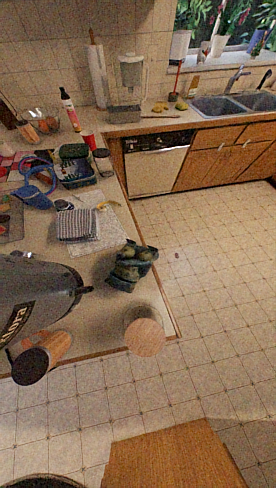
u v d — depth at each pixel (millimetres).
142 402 915
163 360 1014
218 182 1637
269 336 1070
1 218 520
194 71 961
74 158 641
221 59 1007
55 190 619
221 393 928
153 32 779
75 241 467
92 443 838
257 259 1360
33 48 757
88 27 726
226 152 1203
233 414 883
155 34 787
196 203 1710
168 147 1039
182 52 899
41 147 782
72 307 318
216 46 982
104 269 446
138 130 868
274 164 1500
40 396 937
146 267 348
